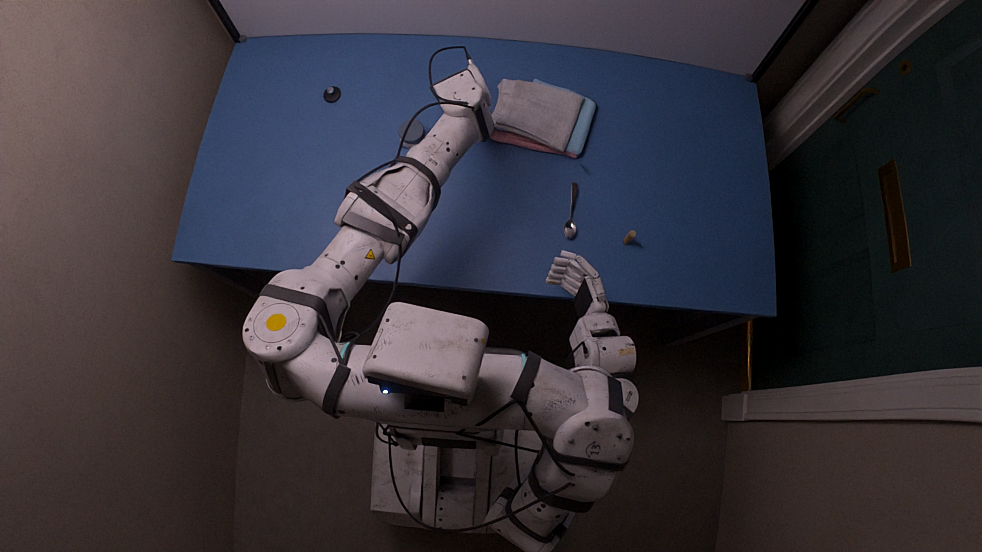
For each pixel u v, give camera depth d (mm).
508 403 659
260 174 1282
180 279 1444
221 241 1242
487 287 1218
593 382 727
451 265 1229
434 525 1486
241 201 1266
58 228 893
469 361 575
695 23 1189
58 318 909
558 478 684
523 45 1368
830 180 1451
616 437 657
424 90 1334
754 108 1335
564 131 1260
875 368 1153
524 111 1267
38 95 794
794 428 1405
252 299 1985
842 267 1372
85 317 1003
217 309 1698
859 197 1290
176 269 1416
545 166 1285
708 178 1283
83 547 959
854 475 1062
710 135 1311
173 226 1379
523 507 701
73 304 958
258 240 1242
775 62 1419
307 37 1381
